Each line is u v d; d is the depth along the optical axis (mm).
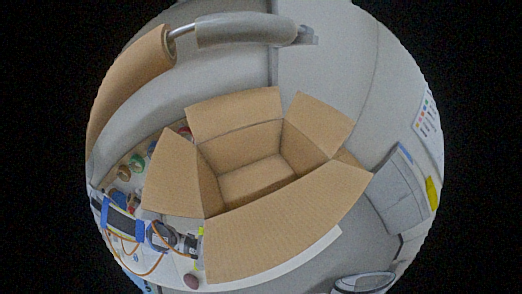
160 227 119
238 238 124
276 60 304
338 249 721
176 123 326
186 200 164
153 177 122
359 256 565
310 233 107
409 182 369
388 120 664
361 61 406
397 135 591
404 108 363
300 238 106
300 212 145
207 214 194
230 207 387
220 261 89
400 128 518
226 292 443
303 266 670
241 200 407
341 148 1487
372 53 311
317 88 528
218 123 322
